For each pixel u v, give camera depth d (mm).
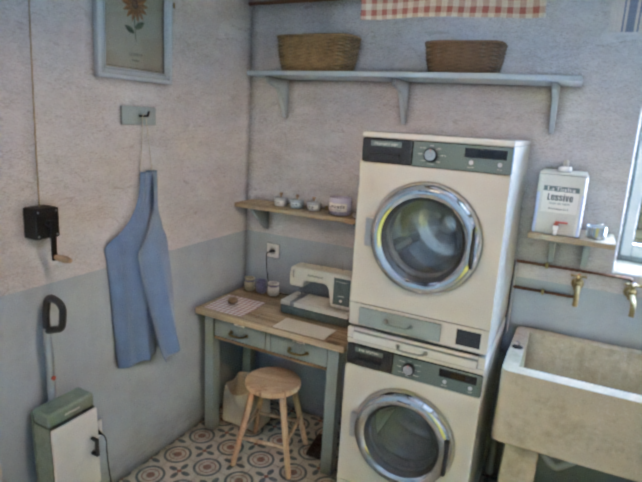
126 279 2307
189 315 2813
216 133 2785
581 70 2217
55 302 1875
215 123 2765
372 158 2069
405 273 2095
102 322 2275
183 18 2434
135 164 2311
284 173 2992
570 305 2403
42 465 1961
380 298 2192
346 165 2805
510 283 2469
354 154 2773
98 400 2318
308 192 2941
